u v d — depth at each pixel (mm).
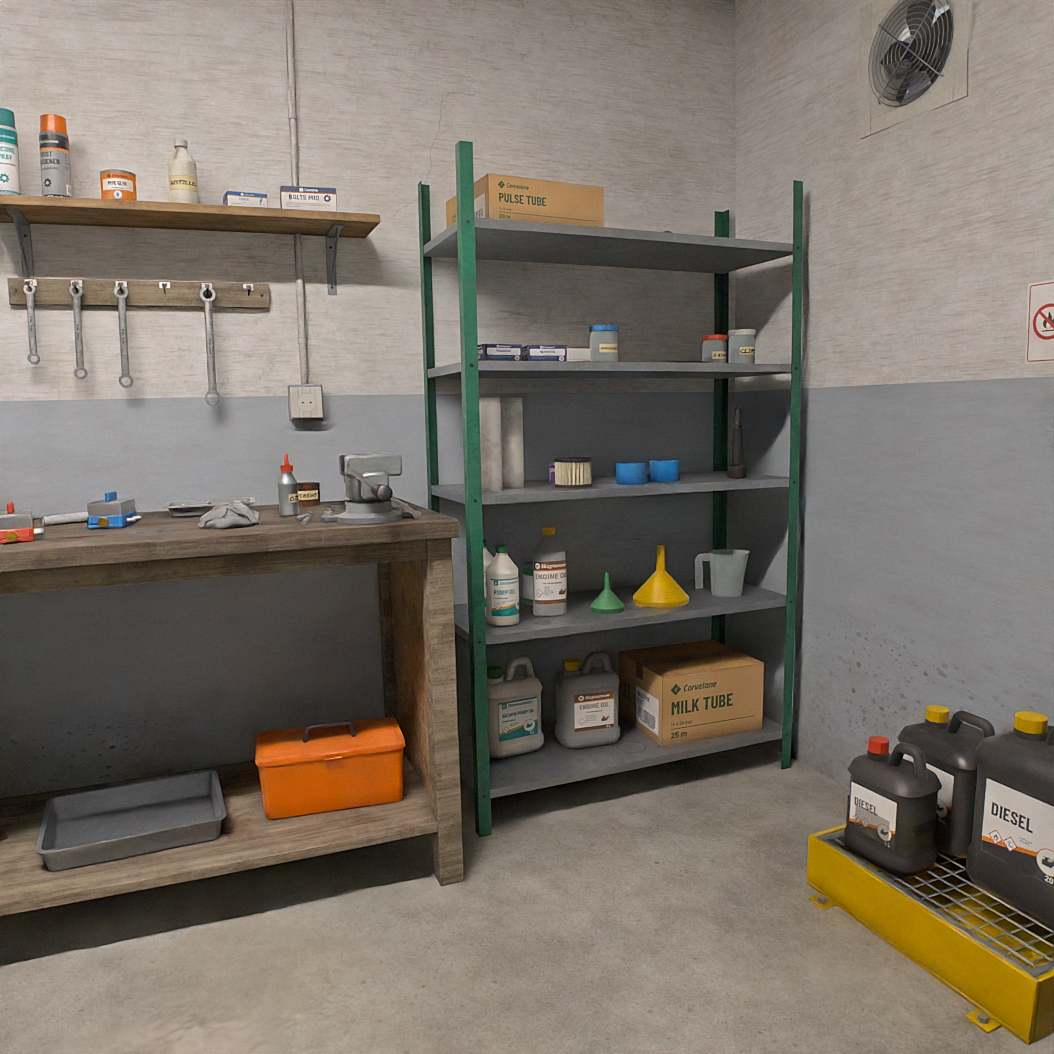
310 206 2094
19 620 2083
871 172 2190
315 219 2061
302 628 2366
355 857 2120
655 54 2570
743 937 1755
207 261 2154
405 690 2284
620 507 2715
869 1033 1457
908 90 2220
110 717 2195
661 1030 1487
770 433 2672
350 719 2452
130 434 2133
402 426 2407
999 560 1919
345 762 2001
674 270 2672
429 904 1907
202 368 2182
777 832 2202
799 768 2599
